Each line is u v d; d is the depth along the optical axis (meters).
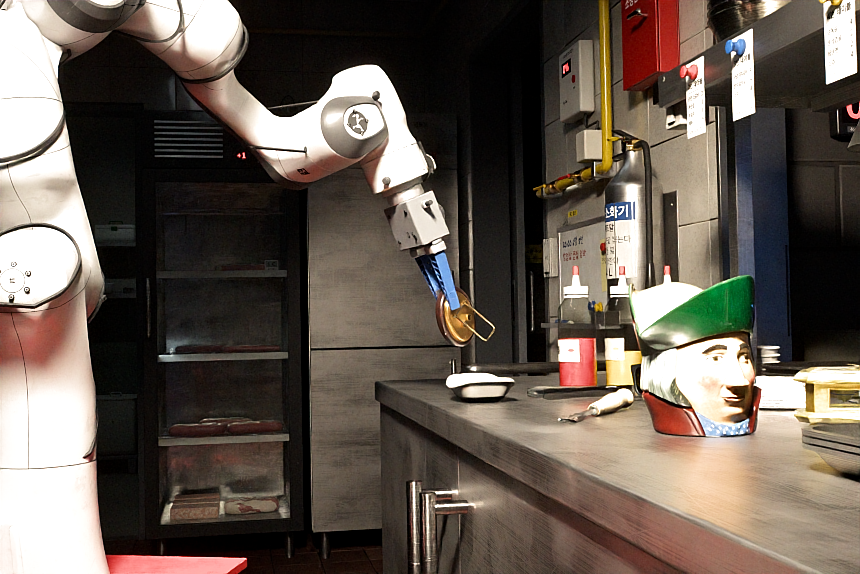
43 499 1.055
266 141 1.427
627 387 1.561
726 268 2.091
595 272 2.779
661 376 1.037
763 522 0.612
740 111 1.355
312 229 4.276
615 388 1.550
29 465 1.053
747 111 1.336
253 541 4.703
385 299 4.327
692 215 2.224
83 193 7.310
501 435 1.085
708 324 1.017
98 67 4.804
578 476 0.838
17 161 1.062
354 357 4.294
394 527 1.867
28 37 1.090
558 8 3.105
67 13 1.090
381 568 4.153
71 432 1.074
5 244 0.998
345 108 1.366
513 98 4.209
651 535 0.693
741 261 1.648
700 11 2.173
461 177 4.436
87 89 4.791
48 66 1.106
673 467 0.834
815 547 0.545
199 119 4.253
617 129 2.646
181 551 4.522
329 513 4.253
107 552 4.528
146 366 4.177
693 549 0.630
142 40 1.221
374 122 1.396
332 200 4.296
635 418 1.222
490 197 4.223
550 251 3.133
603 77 2.590
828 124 2.371
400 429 1.786
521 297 4.184
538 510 0.983
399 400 1.731
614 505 0.760
